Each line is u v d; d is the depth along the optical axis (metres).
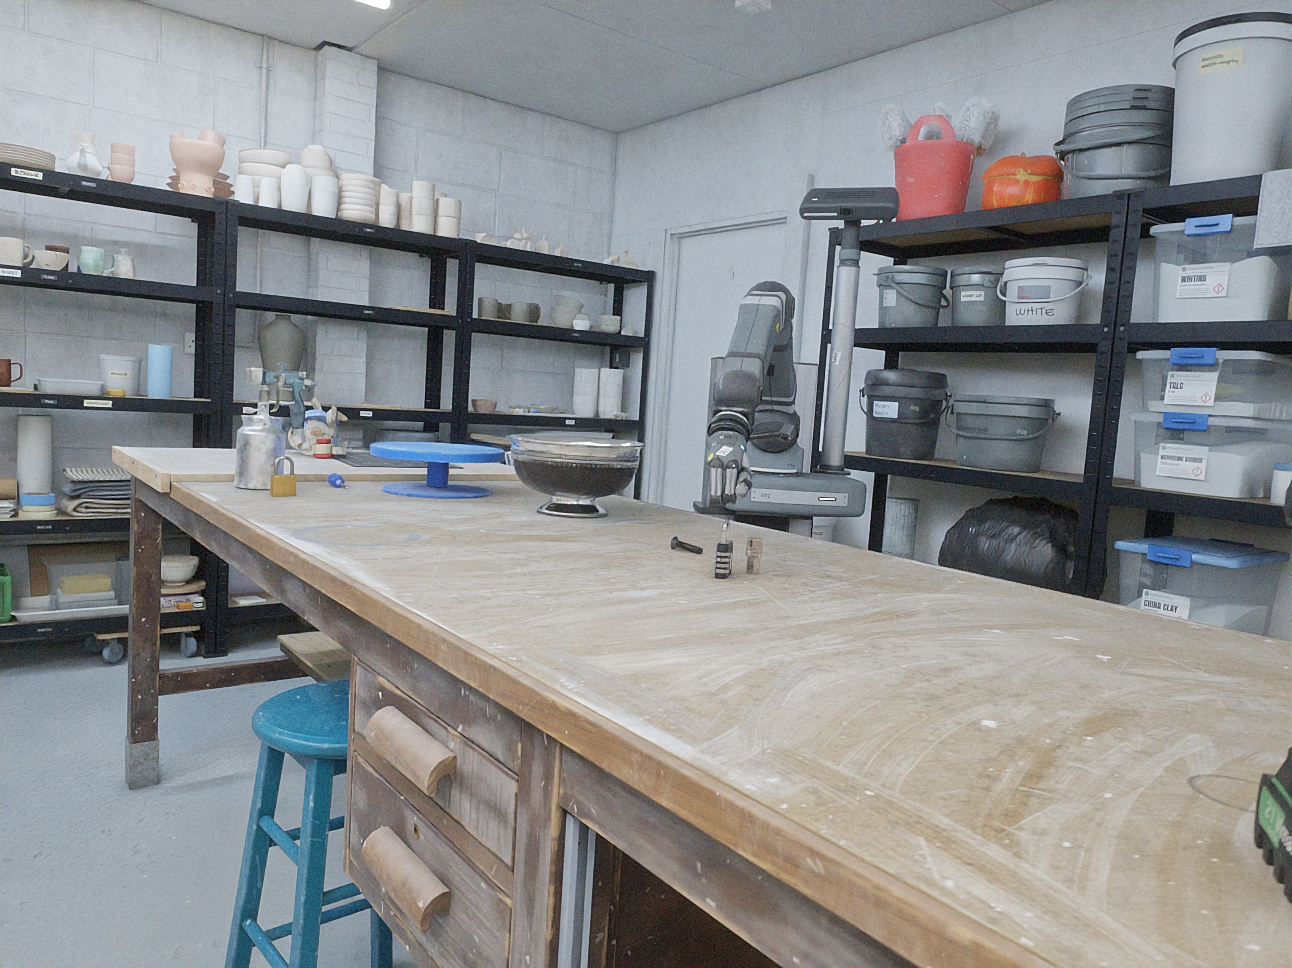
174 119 3.837
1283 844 0.532
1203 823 0.612
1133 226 2.512
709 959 1.021
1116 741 0.759
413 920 0.970
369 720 1.075
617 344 5.103
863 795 0.620
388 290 4.466
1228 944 0.469
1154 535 2.836
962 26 3.423
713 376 2.159
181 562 3.694
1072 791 0.650
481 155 4.680
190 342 3.926
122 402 3.437
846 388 2.144
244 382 4.117
